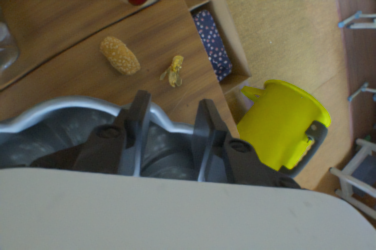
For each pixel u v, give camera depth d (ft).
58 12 0.560
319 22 3.804
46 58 0.588
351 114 5.138
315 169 5.228
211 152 0.280
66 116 0.598
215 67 2.667
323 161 5.264
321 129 2.492
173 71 0.712
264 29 3.405
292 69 3.895
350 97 4.781
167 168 0.821
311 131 2.577
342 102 4.823
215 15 2.586
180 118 0.816
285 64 3.795
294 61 3.855
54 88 0.622
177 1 0.676
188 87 0.788
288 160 2.691
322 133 2.476
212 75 0.809
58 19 0.566
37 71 0.589
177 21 0.698
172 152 0.806
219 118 0.306
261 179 0.207
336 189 5.967
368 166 4.996
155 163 0.820
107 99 0.694
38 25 0.551
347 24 4.117
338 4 3.851
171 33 0.703
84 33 0.606
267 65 3.650
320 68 4.178
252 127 2.812
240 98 3.654
